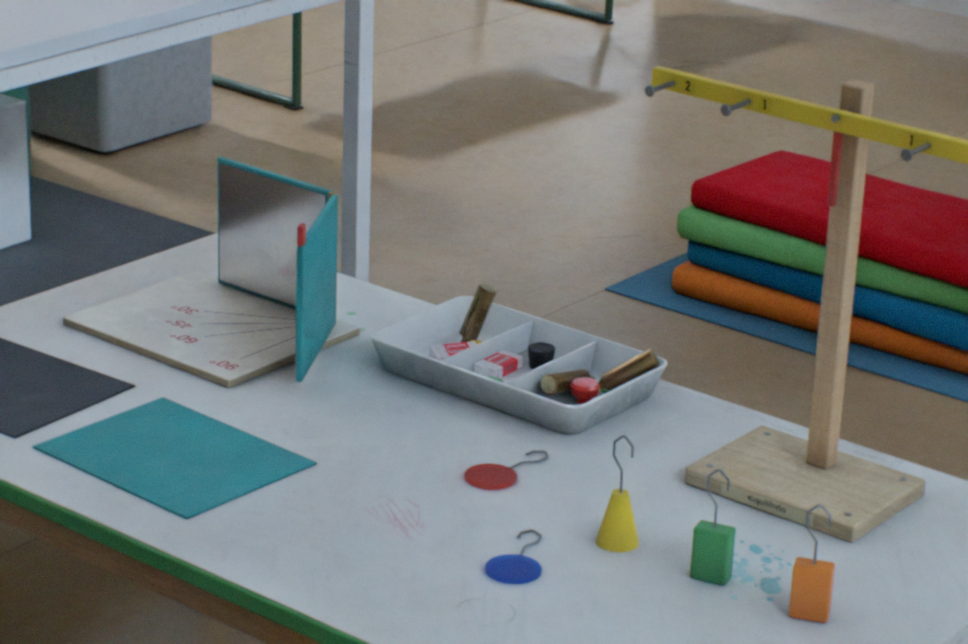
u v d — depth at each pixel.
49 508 2.592
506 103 6.033
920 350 4.494
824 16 6.985
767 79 6.329
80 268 4.184
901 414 4.293
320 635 2.366
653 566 2.499
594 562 2.503
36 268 4.176
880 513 2.599
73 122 5.528
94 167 5.436
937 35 6.826
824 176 4.780
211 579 2.450
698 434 2.817
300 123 5.810
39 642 3.420
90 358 2.964
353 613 2.382
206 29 3.677
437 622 2.371
